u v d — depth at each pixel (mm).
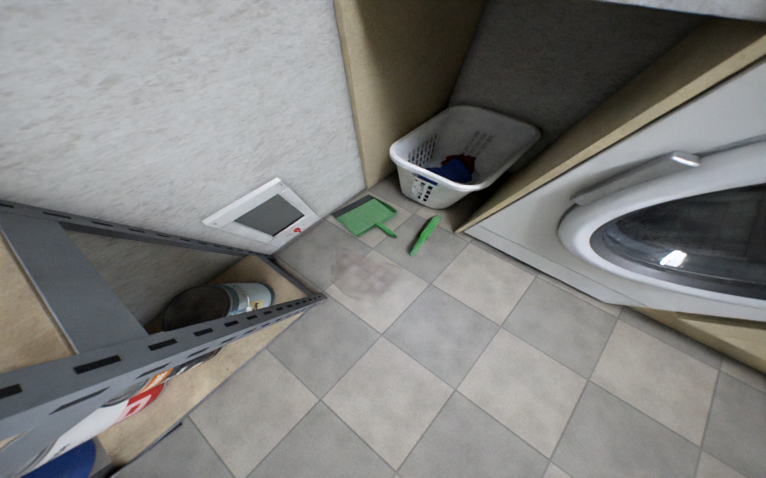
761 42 134
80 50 169
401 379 503
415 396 486
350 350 535
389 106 495
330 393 492
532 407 471
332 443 449
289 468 431
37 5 144
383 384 498
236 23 220
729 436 441
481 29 503
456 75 612
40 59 160
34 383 100
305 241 697
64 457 414
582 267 480
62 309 141
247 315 266
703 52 202
